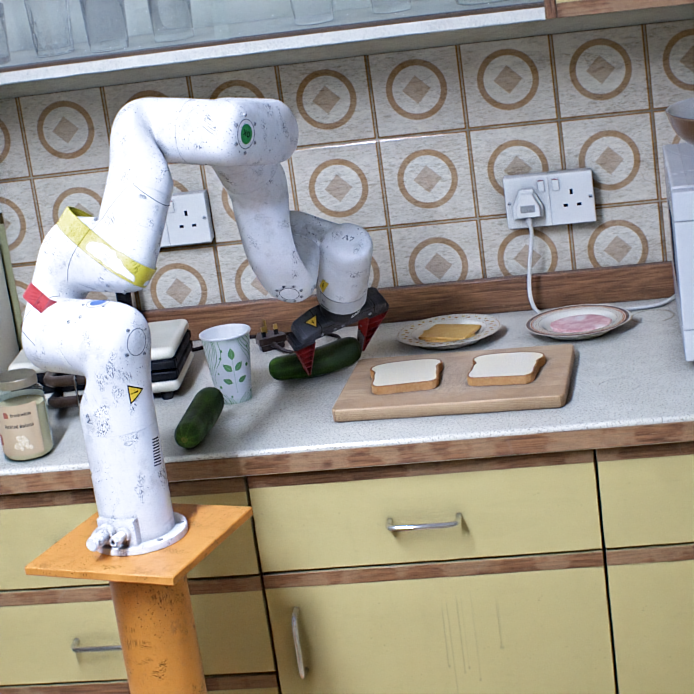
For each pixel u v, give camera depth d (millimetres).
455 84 2921
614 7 2540
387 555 2565
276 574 2597
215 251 3065
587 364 2687
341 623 2608
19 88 3031
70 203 3075
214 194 3034
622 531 2504
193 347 3066
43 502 2614
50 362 2222
